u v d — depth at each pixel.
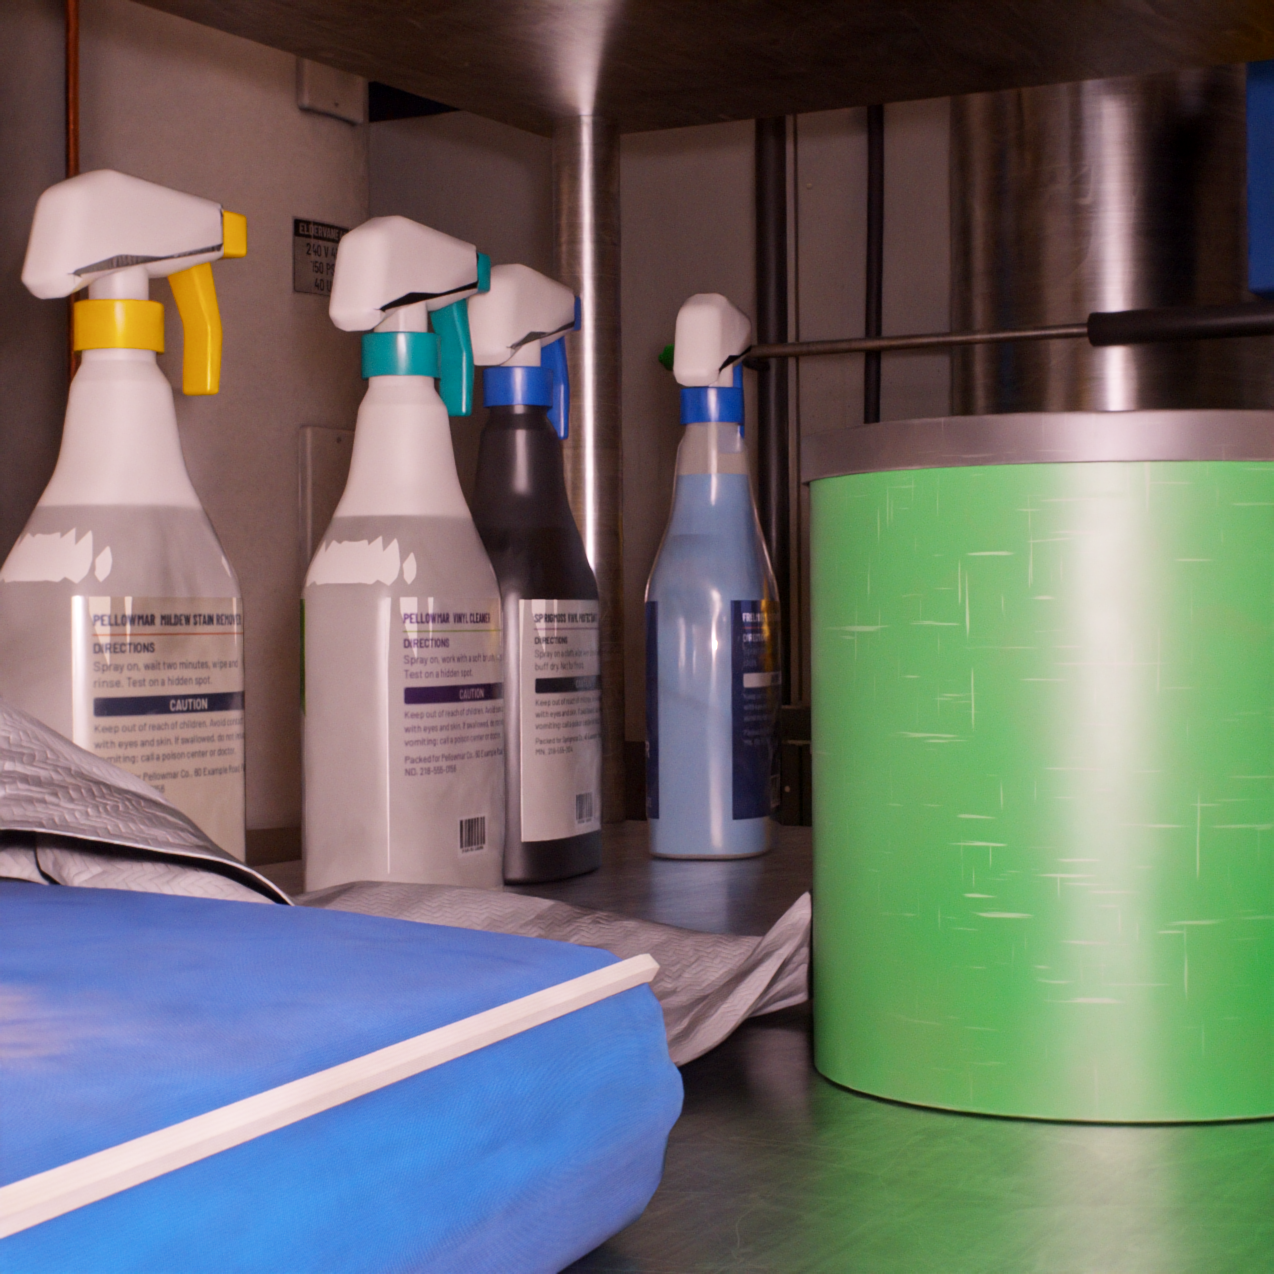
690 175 3.329
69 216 0.868
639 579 3.371
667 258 3.347
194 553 0.897
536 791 1.101
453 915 0.812
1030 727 0.571
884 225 3.192
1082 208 2.502
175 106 3.068
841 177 3.221
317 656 0.971
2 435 3.143
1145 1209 0.484
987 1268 0.441
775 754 1.250
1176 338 2.236
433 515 0.988
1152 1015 0.565
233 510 3.091
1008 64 1.308
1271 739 0.569
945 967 0.583
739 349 1.266
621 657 1.446
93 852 0.556
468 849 0.995
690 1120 0.576
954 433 0.577
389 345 0.995
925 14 1.198
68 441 0.890
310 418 3.162
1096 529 0.566
